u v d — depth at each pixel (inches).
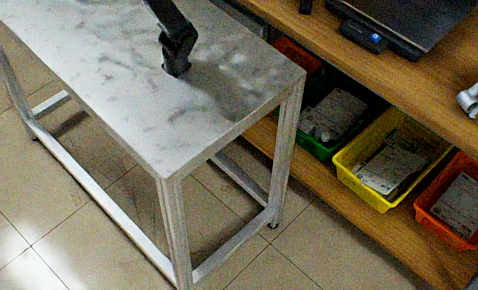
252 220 72.81
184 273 62.22
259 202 75.87
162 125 48.32
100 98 49.96
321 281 73.77
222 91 50.88
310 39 53.01
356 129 80.07
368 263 75.50
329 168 76.25
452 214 69.54
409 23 52.08
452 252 69.22
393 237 70.23
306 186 75.09
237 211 79.73
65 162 77.42
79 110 90.04
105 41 54.34
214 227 78.10
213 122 48.68
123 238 76.68
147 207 79.70
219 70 52.45
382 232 70.61
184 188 81.78
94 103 49.59
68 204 79.62
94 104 49.52
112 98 50.00
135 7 57.46
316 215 79.72
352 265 75.26
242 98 50.44
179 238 54.94
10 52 97.41
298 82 52.75
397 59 51.71
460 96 46.75
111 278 73.18
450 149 73.08
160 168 45.64
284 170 65.59
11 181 81.65
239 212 79.64
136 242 70.96
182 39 48.45
